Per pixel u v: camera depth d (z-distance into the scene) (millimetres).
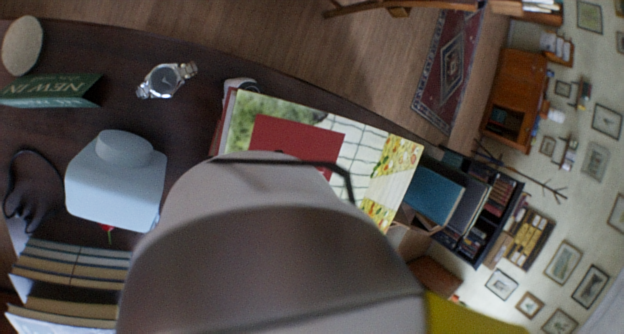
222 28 831
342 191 218
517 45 2526
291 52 1055
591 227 1481
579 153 1757
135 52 212
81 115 198
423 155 692
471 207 516
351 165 209
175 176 317
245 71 310
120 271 266
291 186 66
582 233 1599
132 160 203
